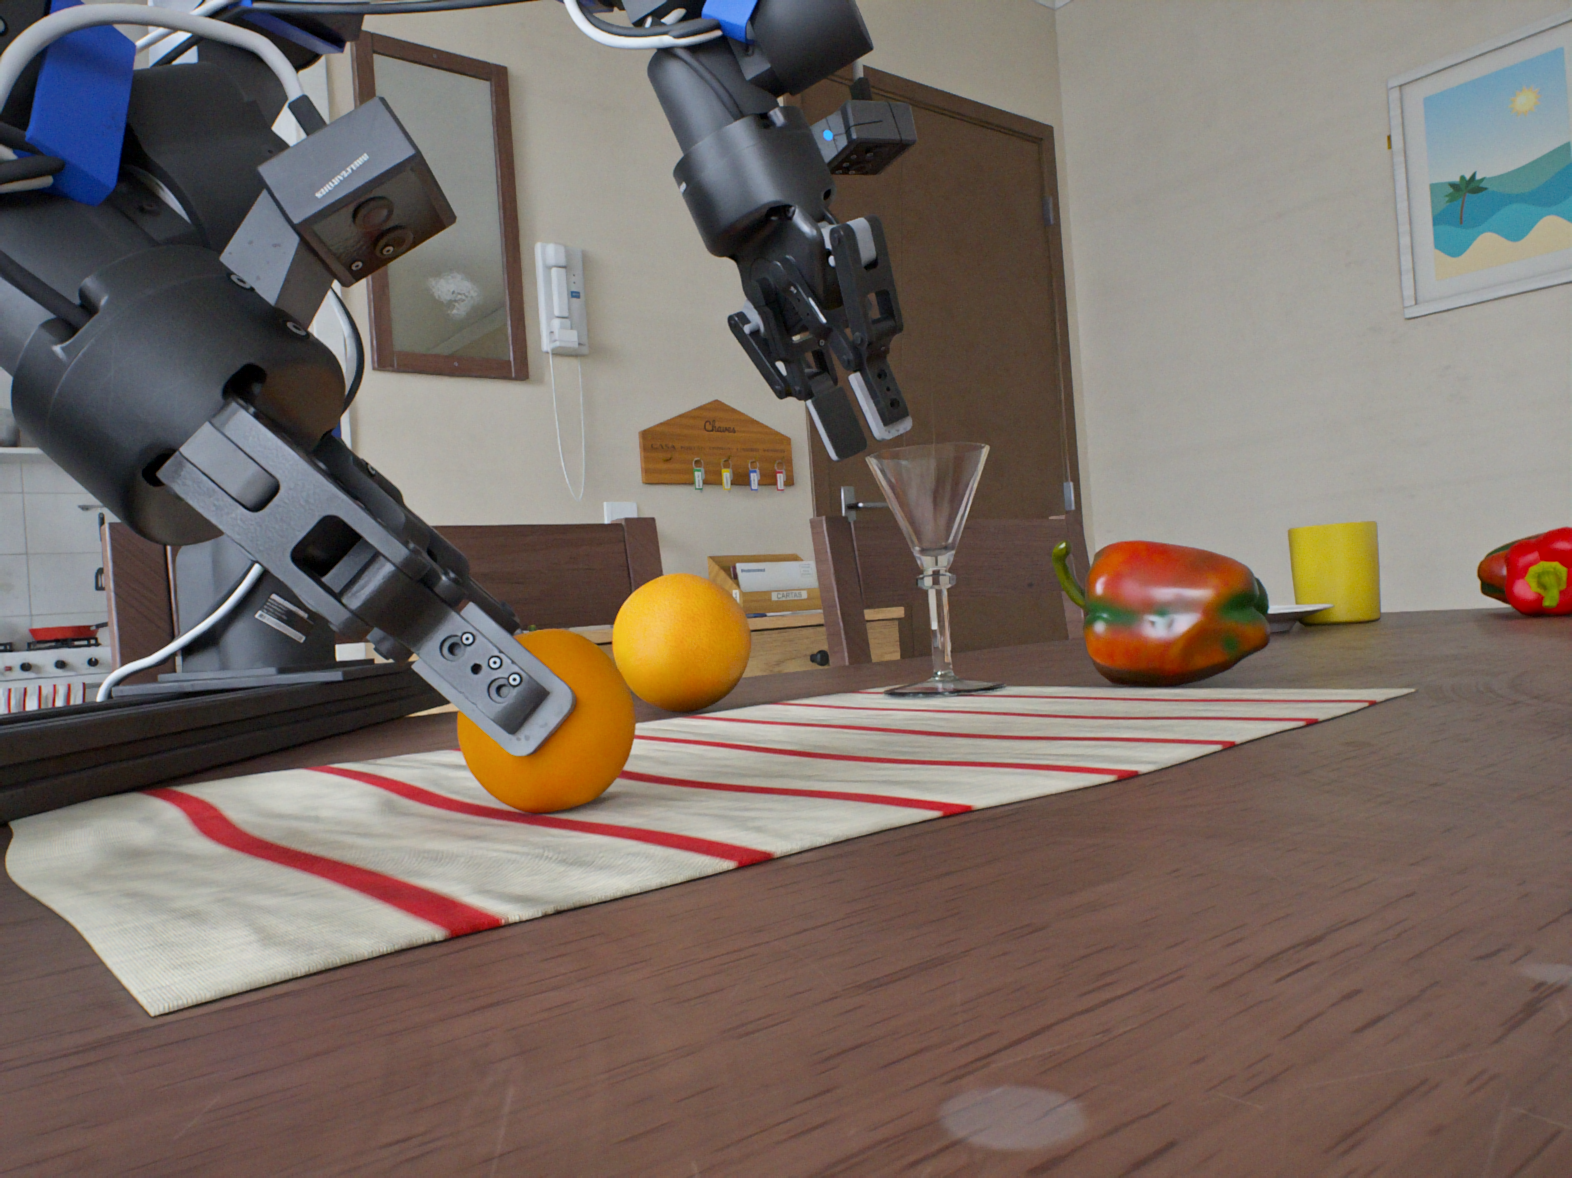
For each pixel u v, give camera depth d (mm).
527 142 2293
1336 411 2800
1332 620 1090
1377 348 2716
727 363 2573
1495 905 172
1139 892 194
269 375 308
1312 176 2817
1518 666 544
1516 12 2456
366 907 217
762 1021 146
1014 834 247
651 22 569
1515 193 2465
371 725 687
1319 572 1093
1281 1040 128
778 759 394
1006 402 3163
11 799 373
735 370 2586
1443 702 426
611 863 240
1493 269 2506
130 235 323
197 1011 166
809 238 562
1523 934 158
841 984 158
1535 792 252
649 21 569
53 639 4372
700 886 221
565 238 2335
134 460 294
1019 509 3173
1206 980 149
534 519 2258
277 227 325
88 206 321
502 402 2229
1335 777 288
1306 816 244
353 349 753
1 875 285
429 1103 128
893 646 2406
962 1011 144
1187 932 170
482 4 603
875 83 2895
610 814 305
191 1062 146
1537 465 2467
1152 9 3139
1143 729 399
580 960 178
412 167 324
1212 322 3045
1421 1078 116
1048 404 3276
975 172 3134
